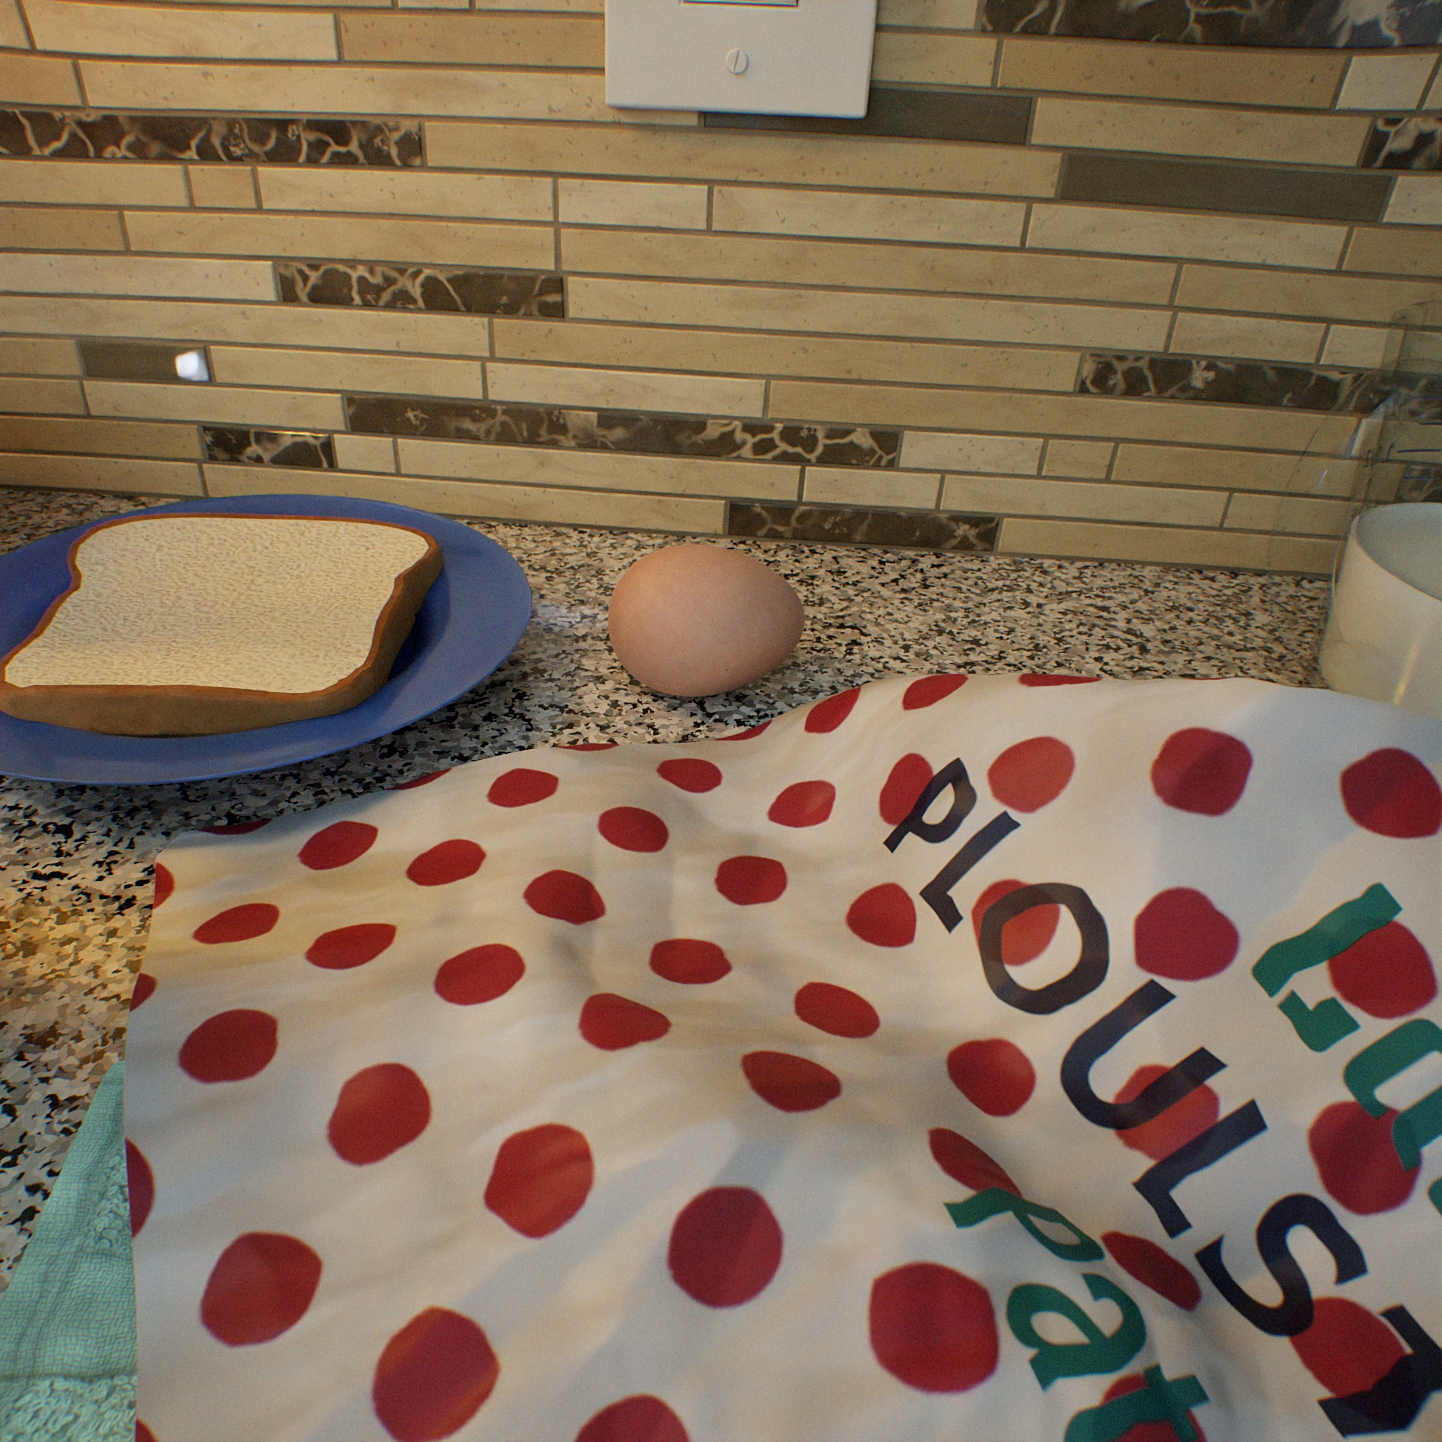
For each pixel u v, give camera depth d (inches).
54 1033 8.03
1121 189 13.17
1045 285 13.85
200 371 15.44
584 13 12.71
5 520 15.76
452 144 13.57
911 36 12.51
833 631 13.78
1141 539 15.53
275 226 14.28
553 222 13.99
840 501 15.61
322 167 13.88
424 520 14.47
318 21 12.94
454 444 15.69
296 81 13.33
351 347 15.08
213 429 15.89
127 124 13.74
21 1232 6.71
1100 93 12.63
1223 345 14.02
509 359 14.99
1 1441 5.61
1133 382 14.38
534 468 15.76
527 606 12.45
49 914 9.06
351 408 15.54
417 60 13.09
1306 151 12.74
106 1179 6.87
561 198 13.80
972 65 12.61
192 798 10.45
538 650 13.10
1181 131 12.76
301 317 14.91
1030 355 14.32
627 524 16.10
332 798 10.52
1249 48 12.28
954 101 12.83
